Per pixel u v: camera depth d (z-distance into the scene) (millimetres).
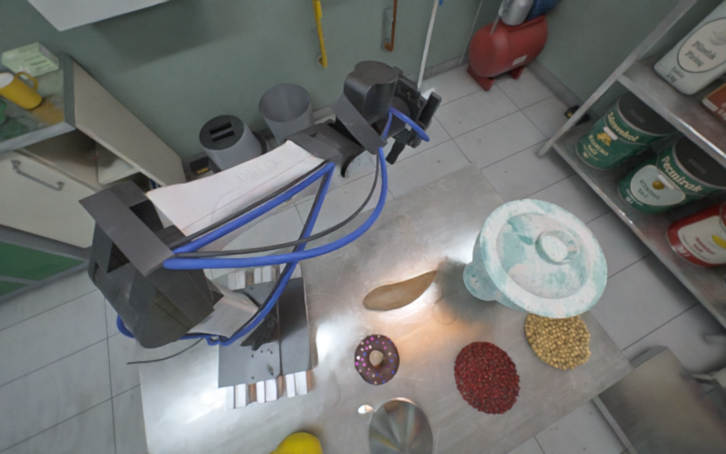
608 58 1674
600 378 573
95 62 1187
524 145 1876
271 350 563
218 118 1536
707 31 1044
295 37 1469
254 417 565
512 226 445
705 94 1169
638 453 1135
